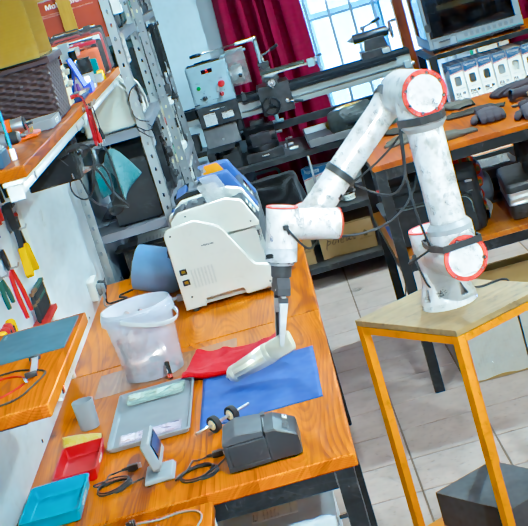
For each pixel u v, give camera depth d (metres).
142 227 5.408
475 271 3.599
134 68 6.616
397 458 3.976
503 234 5.411
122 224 5.452
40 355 2.528
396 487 4.763
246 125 8.122
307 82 7.614
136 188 5.426
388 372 5.961
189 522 2.783
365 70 7.614
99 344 4.505
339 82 7.624
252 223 4.525
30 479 3.353
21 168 2.829
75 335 2.605
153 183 5.425
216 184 4.867
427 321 3.699
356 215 7.786
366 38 7.614
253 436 3.023
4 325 3.432
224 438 3.048
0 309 3.546
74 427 3.711
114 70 5.098
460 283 3.752
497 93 6.071
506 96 6.083
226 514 2.996
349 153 3.647
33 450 3.466
